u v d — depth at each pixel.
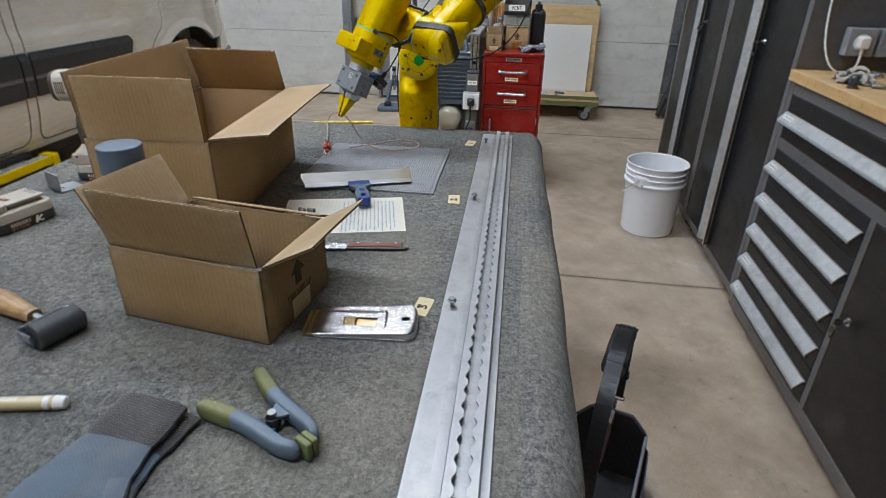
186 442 0.586
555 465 0.574
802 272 1.736
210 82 1.346
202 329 0.758
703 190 2.716
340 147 1.506
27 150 2.618
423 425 0.610
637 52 5.231
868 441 1.365
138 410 0.590
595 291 2.406
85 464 0.532
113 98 0.922
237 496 0.529
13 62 2.419
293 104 1.143
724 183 2.449
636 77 5.329
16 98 2.455
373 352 0.726
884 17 1.787
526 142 1.586
